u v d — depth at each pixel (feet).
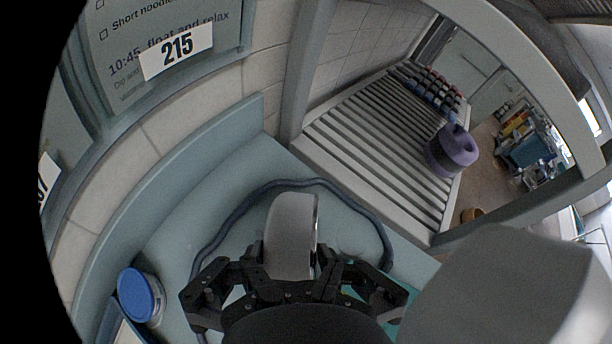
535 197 0.702
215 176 0.819
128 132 0.260
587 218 13.009
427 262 1.127
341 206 1.078
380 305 0.330
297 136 1.284
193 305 0.168
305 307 0.168
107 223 0.212
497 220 0.870
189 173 0.646
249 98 0.805
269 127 1.211
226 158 0.887
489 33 0.392
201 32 0.278
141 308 0.231
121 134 0.220
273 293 0.246
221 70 0.546
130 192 0.336
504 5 0.451
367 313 0.276
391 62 2.720
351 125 1.570
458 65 6.399
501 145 9.451
